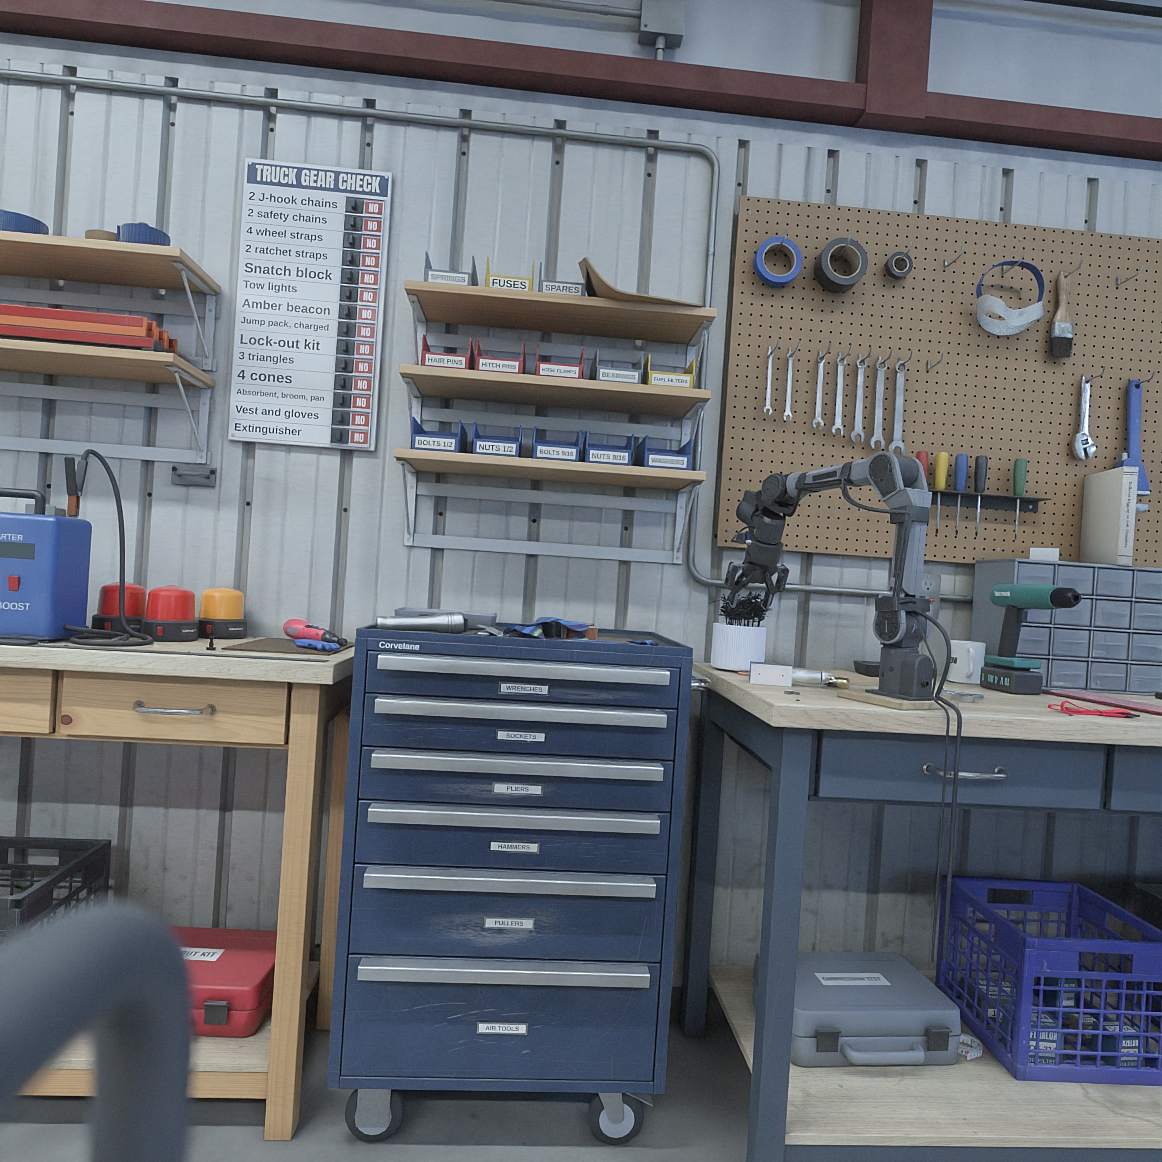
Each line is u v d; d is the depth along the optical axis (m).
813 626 1.951
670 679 1.444
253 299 1.827
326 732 1.877
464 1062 1.423
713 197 1.902
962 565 1.978
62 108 1.811
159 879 1.840
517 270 1.888
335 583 1.874
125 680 1.428
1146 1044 1.614
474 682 1.418
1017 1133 1.369
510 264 1.886
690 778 1.931
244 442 1.850
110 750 1.828
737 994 1.780
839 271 1.921
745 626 1.723
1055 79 1.998
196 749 1.843
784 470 1.916
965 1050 1.595
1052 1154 1.367
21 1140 1.413
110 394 1.816
